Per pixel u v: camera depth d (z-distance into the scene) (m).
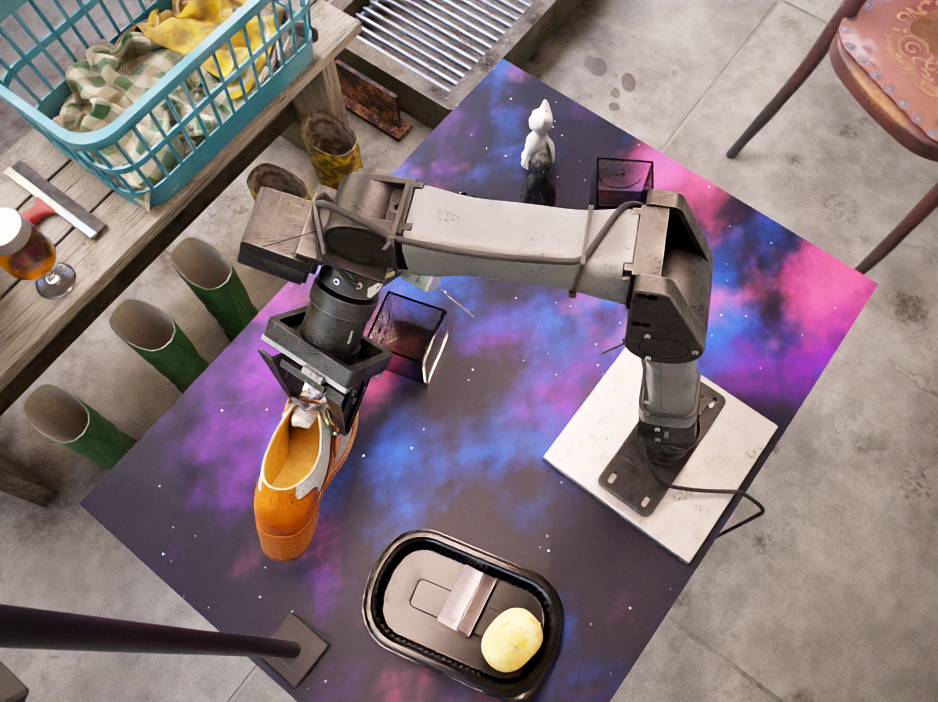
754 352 1.026
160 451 0.982
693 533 0.924
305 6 1.430
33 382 1.647
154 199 1.424
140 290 1.885
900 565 1.632
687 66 2.126
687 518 0.931
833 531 1.660
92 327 1.850
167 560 0.932
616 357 1.025
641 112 2.069
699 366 1.019
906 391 1.775
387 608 0.910
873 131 2.043
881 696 1.538
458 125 1.164
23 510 1.689
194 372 1.579
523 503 0.955
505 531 0.943
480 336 1.037
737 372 1.016
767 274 1.068
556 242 0.565
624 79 2.110
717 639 1.582
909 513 1.672
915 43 1.592
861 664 1.561
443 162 1.140
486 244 0.572
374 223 0.583
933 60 1.575
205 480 0.968
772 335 1.035
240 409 1.002
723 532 1.085
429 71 2.015
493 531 0.943
